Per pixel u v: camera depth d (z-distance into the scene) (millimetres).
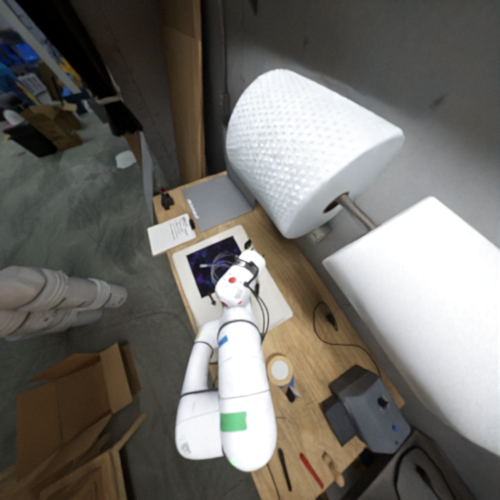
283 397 542
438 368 147
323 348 622
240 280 300
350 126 175
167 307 1449
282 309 666
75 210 1942
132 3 780
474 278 129
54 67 2537
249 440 132
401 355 183
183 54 711
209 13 584
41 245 1684
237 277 304
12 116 2001
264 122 242
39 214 1895
